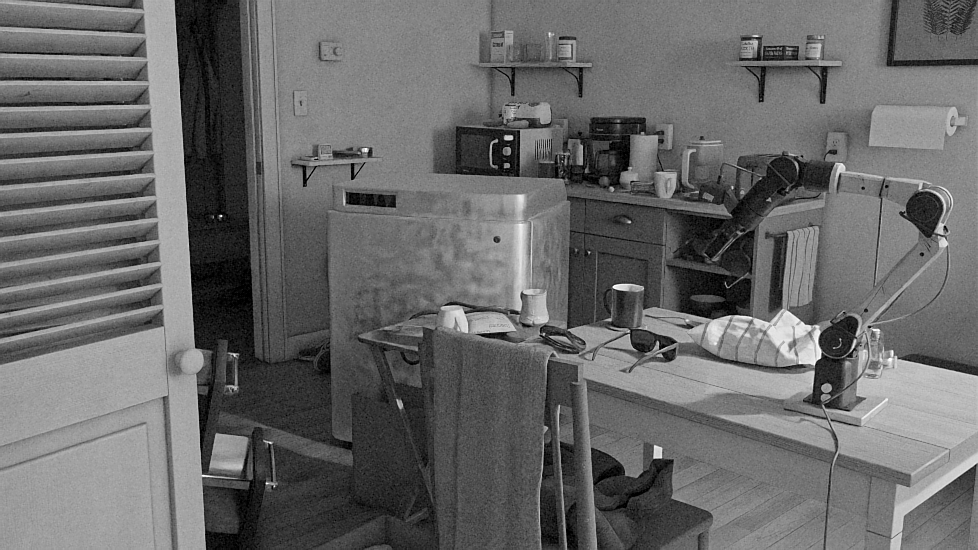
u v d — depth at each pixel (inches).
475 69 204.63
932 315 146.84
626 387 75.54
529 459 65.86
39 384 44.21
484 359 66.98
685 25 171.15
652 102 178.51
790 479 67.40
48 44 43.10
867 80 149.05
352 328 133.63
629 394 74.79
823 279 158.81
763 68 161.16
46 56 42.52
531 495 66.31
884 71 146.99
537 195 129.84
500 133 182.36
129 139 46.82
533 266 128.37
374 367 133.23
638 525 73.40
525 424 65.40
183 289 49.97
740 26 163.40
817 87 155.03
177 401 50.57
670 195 155.34
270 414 152.74
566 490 73.42
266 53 168.63
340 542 92.84
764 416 69.33
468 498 69.98
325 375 172.79
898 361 83.19
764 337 80.79
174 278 49.43
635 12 178.49
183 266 49.79
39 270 44.17
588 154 180.40
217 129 231.57
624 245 161.08
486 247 124.95
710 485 127.45
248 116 171.94
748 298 167.84
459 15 199.21
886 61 146.57
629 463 134.46
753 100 163.53
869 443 64.39
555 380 64.00
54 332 44.50
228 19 236.18
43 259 43.57
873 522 63.13
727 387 75.76
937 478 67.36
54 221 44.59
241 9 169.45
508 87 204.64
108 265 49.49
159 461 50.61
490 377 66.86
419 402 122.47
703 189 72.56
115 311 49.87
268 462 133.83
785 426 67.38
